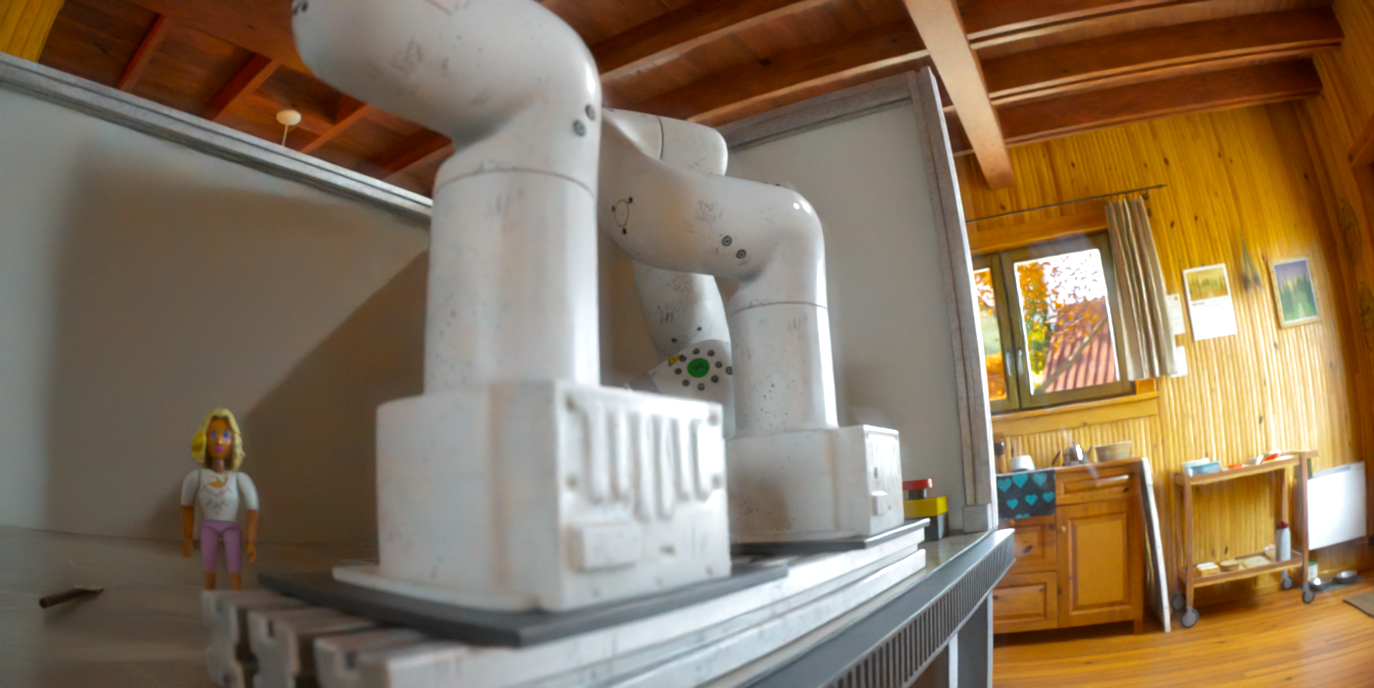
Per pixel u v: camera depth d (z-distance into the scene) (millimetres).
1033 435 3538
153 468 891
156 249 942
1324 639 1710
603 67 2798
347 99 2905
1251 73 2685
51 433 734
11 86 663
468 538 232
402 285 1424
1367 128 2017
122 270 881
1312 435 2659
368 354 1325
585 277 314
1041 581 3011
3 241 677
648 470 266
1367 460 2424
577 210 315
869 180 1133
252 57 2491
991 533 873
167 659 242
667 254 534
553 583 221
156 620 317
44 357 738
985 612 883
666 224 520
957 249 1001
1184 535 2992
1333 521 2436
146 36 2087
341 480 1222
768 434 507
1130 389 3318
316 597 240
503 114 315
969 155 3940
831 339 1130
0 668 150
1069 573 2945
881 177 1123
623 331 1349
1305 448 2669
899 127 1117
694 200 525
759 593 332
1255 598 2635
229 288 1068
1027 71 2883
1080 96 3218
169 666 231
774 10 2419
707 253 540
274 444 1109
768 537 490
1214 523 2910
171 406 940
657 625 260
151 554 650
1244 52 2333
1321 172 2739
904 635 394
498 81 300
